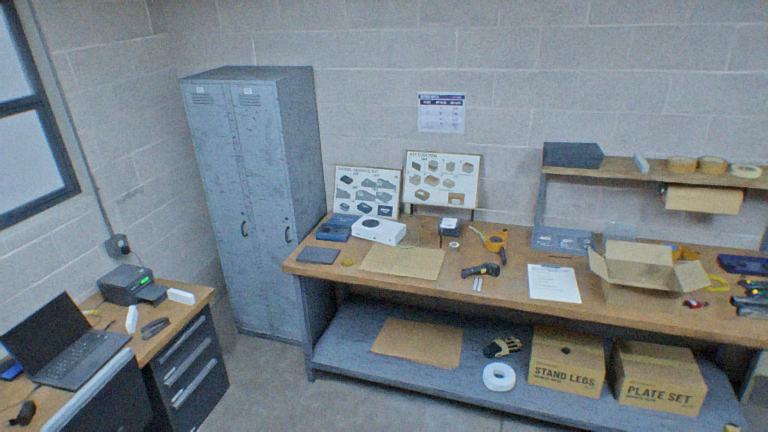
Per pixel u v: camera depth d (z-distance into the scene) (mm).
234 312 3194
